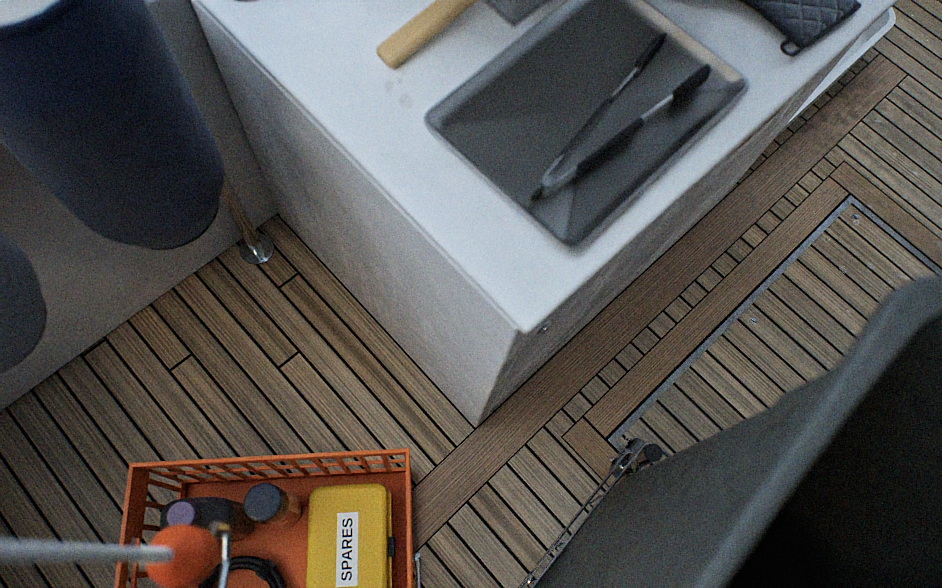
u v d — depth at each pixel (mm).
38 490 1215
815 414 436
